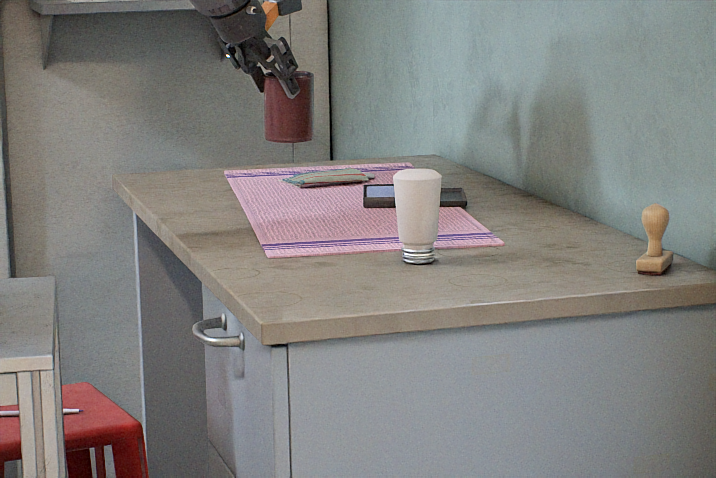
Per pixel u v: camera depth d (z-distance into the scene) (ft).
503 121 8.541
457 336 6.053
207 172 9.049
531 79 8.147
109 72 11.155
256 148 11.523
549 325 6.145
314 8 11.461
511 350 6.121
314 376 5.929
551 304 6.096
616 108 7.257
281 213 7.756
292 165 9.228
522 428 6.190
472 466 6.161
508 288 6.239
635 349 6.260
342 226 7.428
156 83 11.255
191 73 11.307
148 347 9.162
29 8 10.940
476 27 8.813
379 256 6.841
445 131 9.399
